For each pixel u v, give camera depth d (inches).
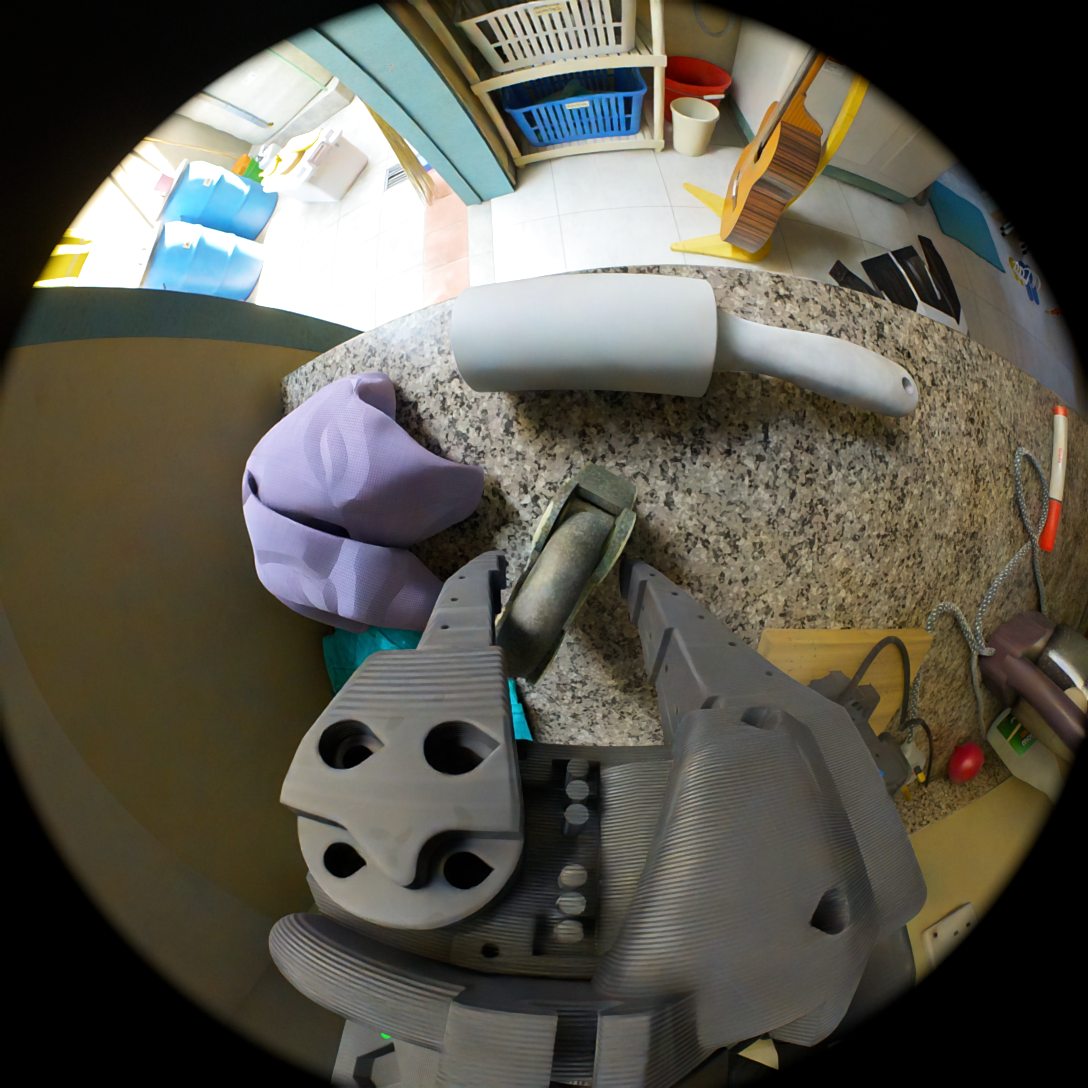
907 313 2.95
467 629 2.30
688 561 6.41
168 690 4.45
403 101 8.92
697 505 6.03
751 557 6.02
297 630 9.58
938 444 3.67
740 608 6.40
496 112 14.90
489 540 7.40
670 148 20.42
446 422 6.77
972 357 2.31
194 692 5.27
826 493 5.14
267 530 4.44
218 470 6.46
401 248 35.11
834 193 14.94
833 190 14.71
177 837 2.83
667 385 4.32
